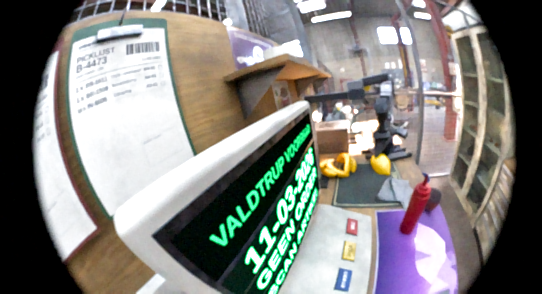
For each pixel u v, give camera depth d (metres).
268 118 0.203
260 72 0.381
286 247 0.195
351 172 0.657
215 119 0.363
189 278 0.062
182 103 0.276
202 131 0.326
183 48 0.259
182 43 0.254
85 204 0.073
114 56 0.112
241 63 0.453
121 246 0.118
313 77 0.861
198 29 0.286
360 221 0.372
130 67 0.148
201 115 0.324
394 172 0.555
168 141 0.231
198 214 0.081
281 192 0.187
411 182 0.455
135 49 0.146
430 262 0.145
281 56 0.296
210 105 0.348
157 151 0.210
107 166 0.123
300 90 0.932
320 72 0.718
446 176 1.107
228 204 0.105
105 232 0.099
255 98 0.421
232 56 0.414
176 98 0.244
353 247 0.291
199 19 0.280
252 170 0.135
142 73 0.172
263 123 0.176
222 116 0.385
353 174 0.652
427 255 0.171
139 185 0.173
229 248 0.099
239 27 0.473
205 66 0.325
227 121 0.402
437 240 0.184
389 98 0.509
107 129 0.125
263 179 0.151
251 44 0.503
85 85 0.074
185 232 0.070
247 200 0.126
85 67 0.064
